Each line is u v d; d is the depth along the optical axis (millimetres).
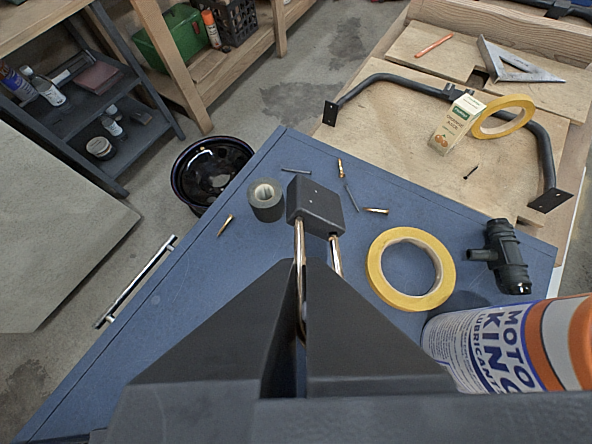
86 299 1262
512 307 187
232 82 1690
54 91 1069
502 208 513
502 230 319
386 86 674
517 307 182
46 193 924
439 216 363
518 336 161
